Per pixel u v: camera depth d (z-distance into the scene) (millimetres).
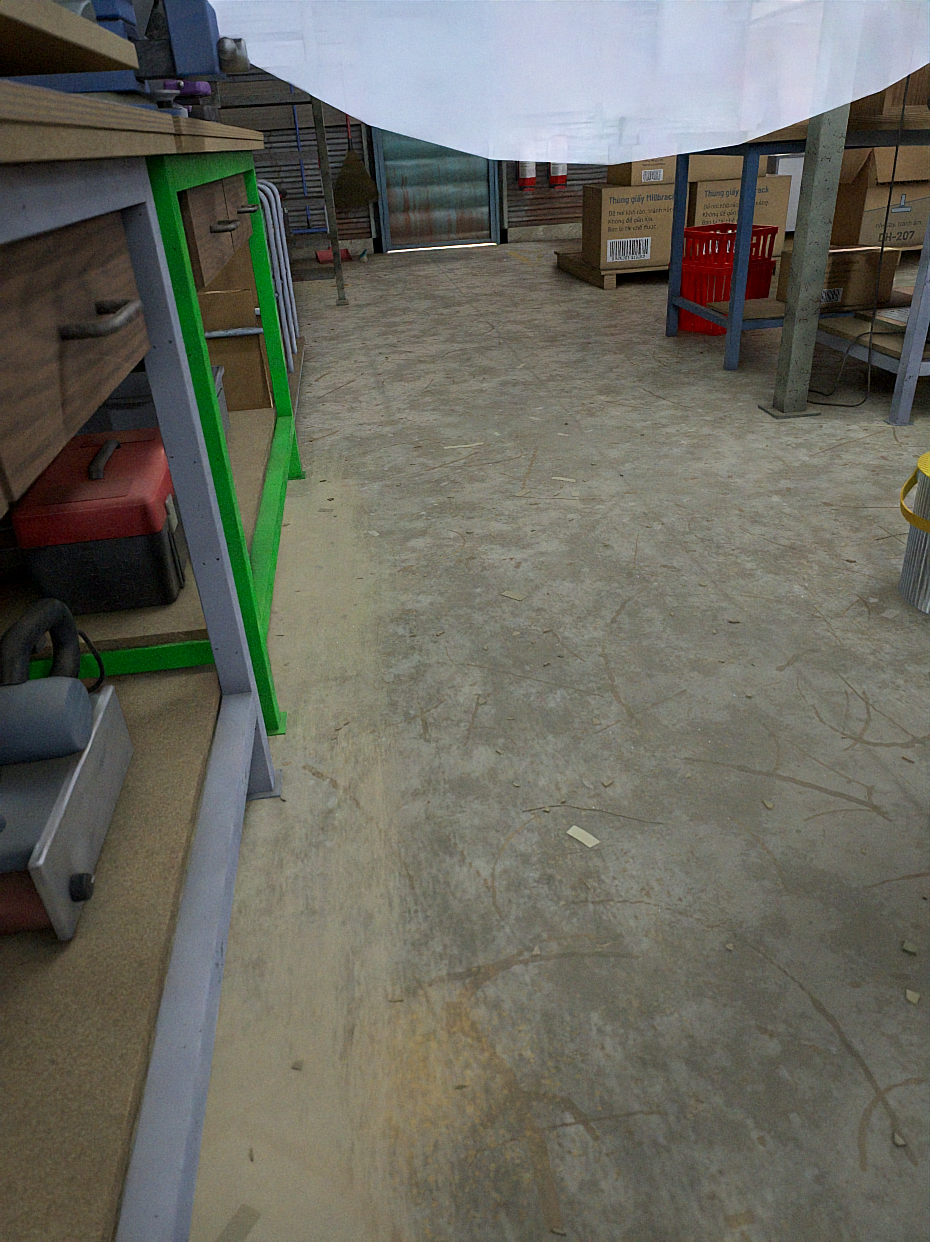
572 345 3681
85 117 561
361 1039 885
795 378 2598
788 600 1637
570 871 1069
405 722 1363
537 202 7237
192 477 989
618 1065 845
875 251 3121
